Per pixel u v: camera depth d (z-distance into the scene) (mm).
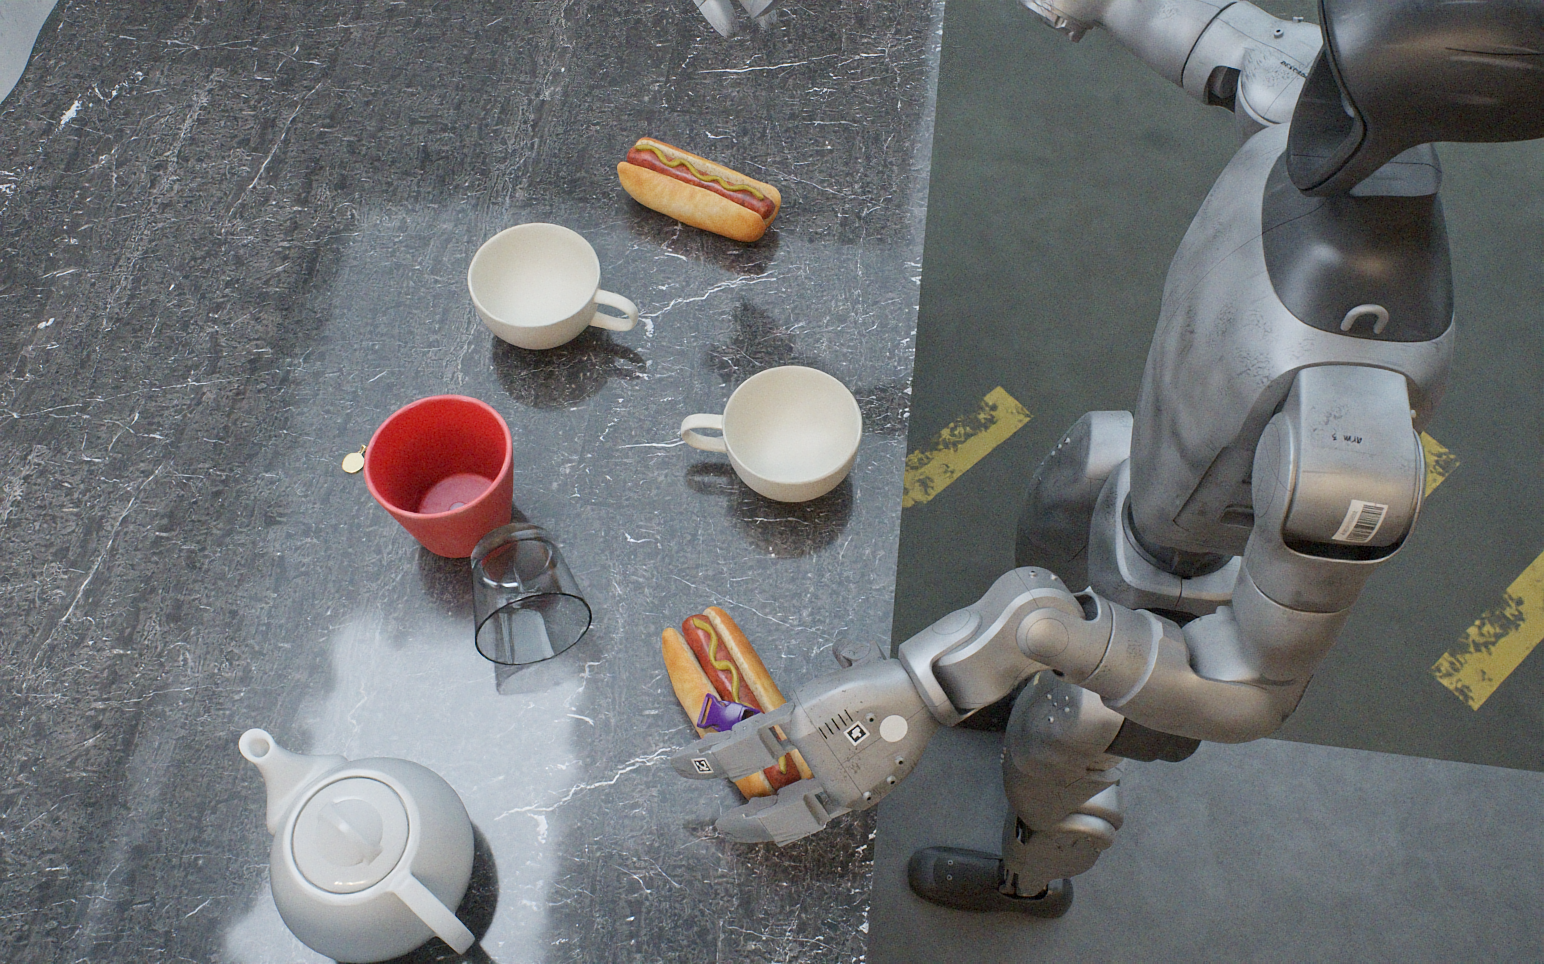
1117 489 1108
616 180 1243
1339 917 1671
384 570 1036
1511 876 1698
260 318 1161
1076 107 2384
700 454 1091
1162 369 866
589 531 1054
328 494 1071
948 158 2322
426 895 809
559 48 1333
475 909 907
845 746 827
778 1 1013
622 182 1201
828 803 943
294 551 1045
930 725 836
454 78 1311
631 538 1051
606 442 1096
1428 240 737
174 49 1330
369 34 1342
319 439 1097
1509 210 2262
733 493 1072
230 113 1286
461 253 1198
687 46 1335
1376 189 709
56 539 1050
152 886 915
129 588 1029
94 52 1328
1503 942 1657
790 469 1074
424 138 1270
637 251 1200
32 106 1290
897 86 1307
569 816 939
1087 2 925
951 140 2344
